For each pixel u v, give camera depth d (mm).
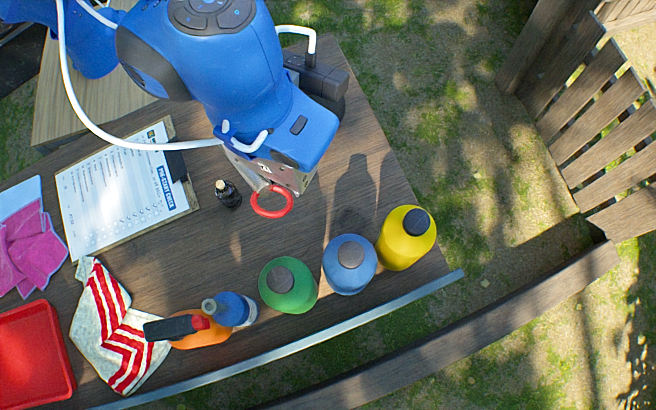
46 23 752
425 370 1350
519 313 1400
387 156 867
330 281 640
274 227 825
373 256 627
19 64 1832
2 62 1751
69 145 881
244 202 840
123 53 353
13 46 1713
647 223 1285
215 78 328
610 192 1426
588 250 1525
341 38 1935
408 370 1351
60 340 728
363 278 617
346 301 783
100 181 848
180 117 896
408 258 641
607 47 1167
